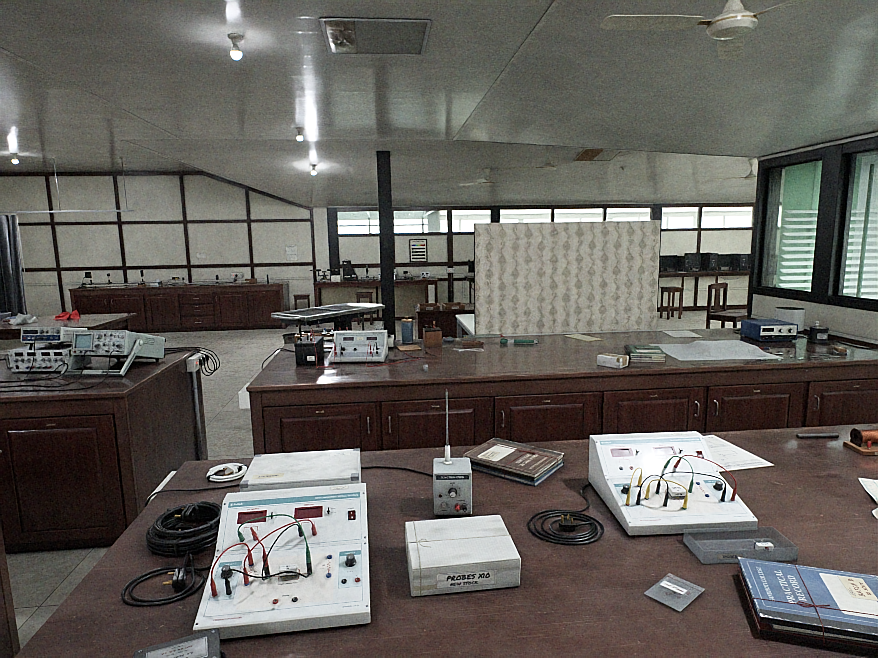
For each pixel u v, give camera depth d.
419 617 1.142
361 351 3.591
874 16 2.842
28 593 2.706
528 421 3.186
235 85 4.940
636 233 4.481
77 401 2.923
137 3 3.219
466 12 3.431
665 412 3.266
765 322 4.039
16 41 3.784
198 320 10.514
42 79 4.661
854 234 5.827
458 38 3.875
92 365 3.576
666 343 3.966
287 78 4.756
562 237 4.434
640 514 1.460
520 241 4.404
